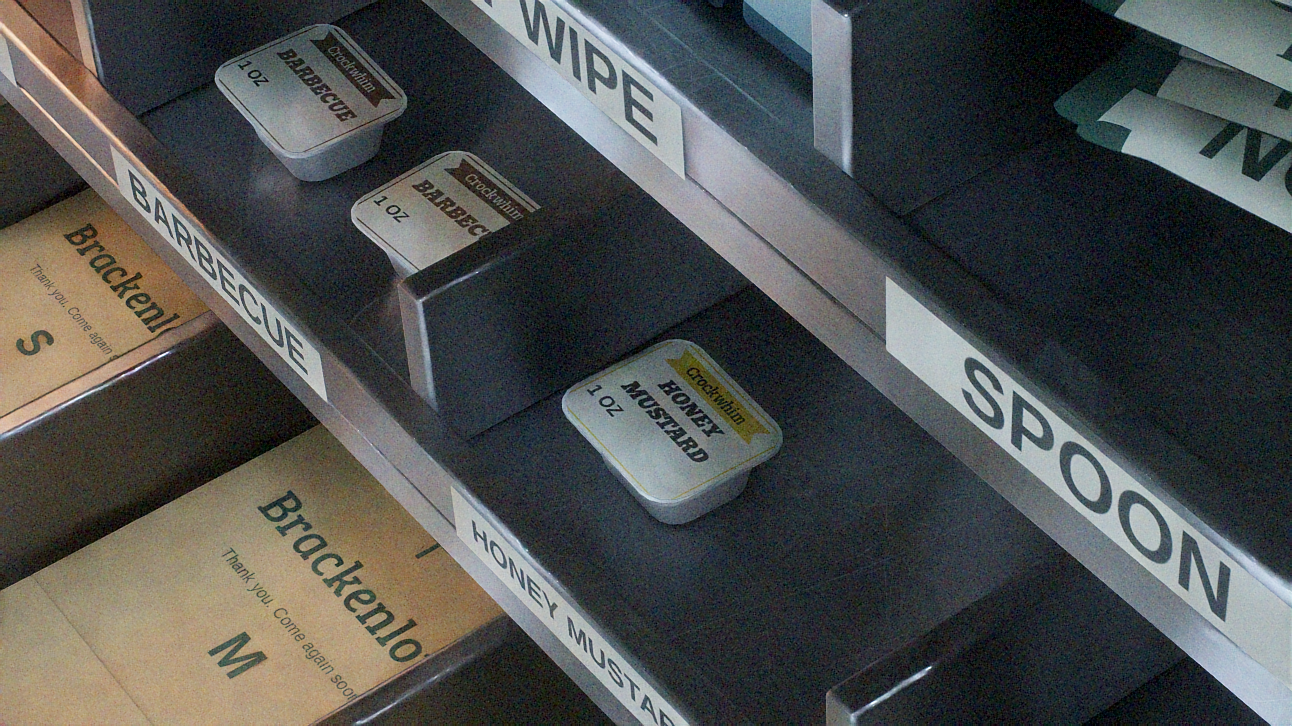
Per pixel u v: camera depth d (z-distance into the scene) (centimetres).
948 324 63.5
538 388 94.8
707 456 90.2
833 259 66.1
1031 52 68.1
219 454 118.6
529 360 93.8
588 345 95.1
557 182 102.1
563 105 73.3
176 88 105.7
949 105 67.4
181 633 112.8
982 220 68.5
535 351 93.8
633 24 70.2
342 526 116.0
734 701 86.9
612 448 90.6
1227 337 65.6
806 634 88.4
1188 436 63.7
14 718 110.4
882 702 78.9
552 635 89.2
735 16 73.7
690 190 70.0
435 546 115.1
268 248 97.3
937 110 67.3
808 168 66.6
